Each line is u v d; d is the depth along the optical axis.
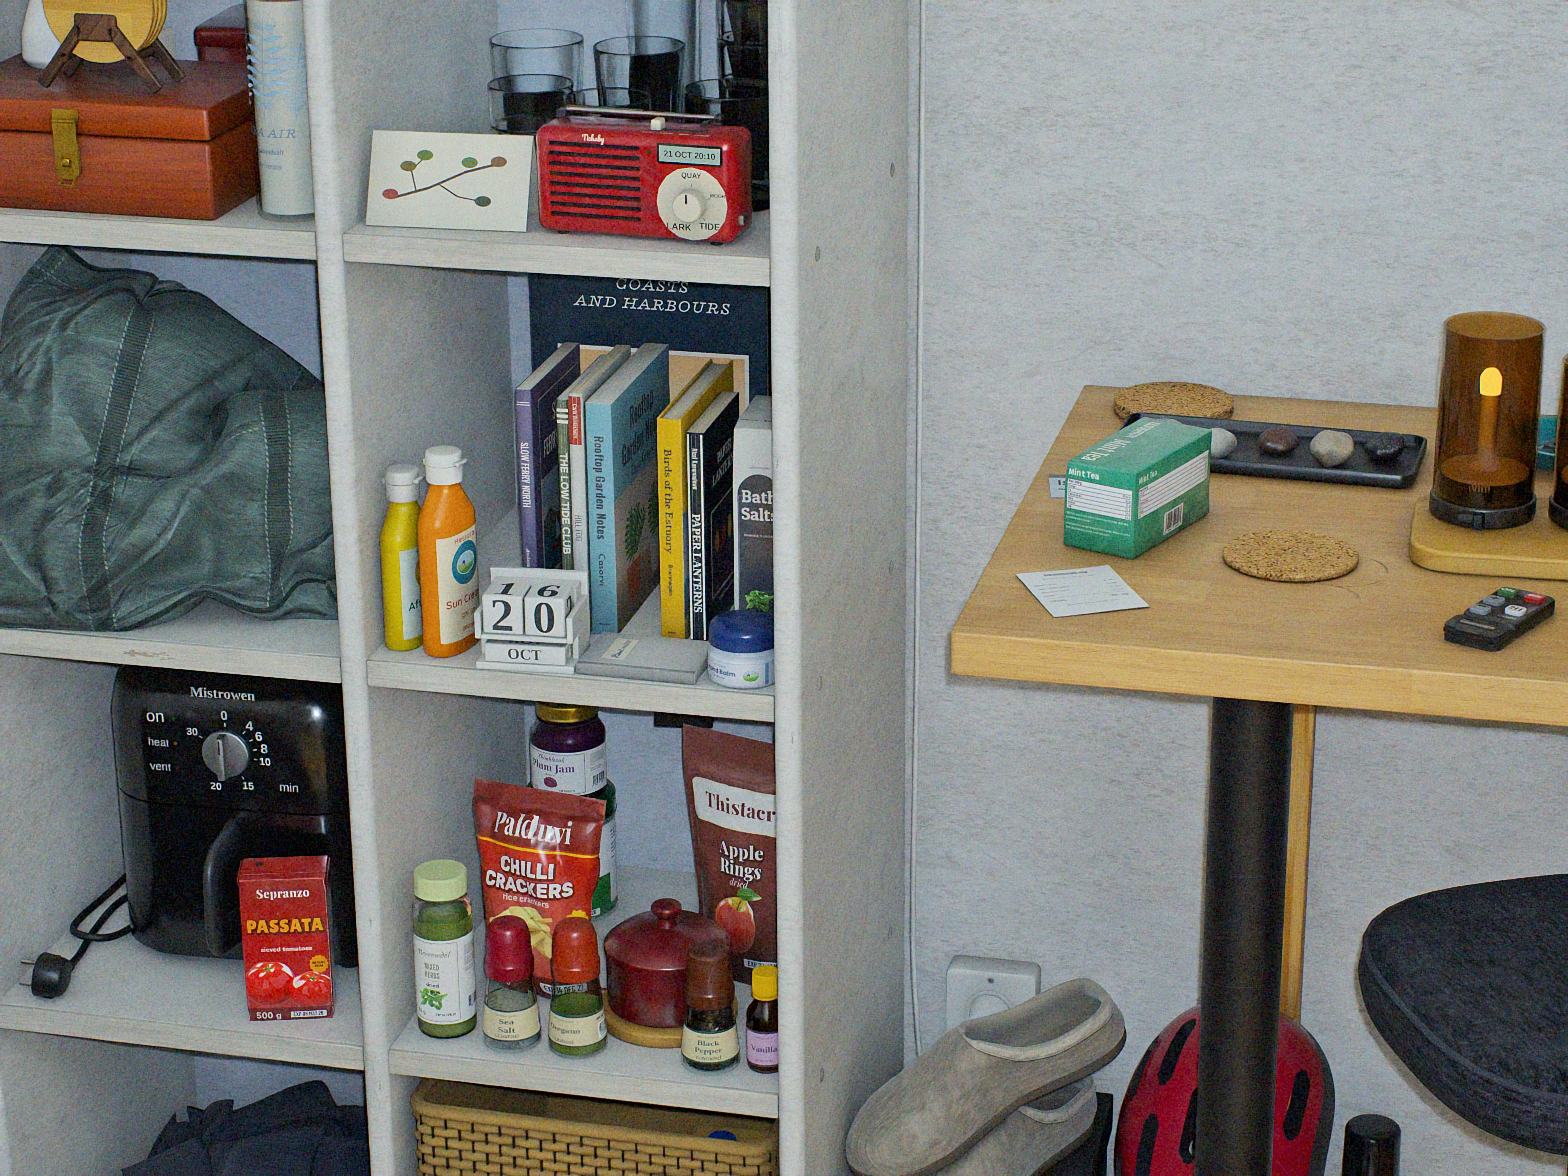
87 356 2.762
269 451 2.764
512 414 3.054
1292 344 2.881
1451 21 2.756
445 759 2.946
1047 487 2.679
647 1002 2.848
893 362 2.897
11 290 2.866
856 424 2.770
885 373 2.868
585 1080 2.820
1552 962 2.428
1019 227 2.903
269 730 2.895
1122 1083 3.165
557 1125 2.848
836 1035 2.881
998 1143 2.941
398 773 2.830
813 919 2.756
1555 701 2.302
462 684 2.718
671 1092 2.803
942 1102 2.910
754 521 2.707
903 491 2.982
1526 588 2.462
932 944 3.163
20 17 2.844
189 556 2.801
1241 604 2.437
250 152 2.701
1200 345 2.901
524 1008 2.840
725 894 2.945
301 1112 3.274
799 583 2.616
